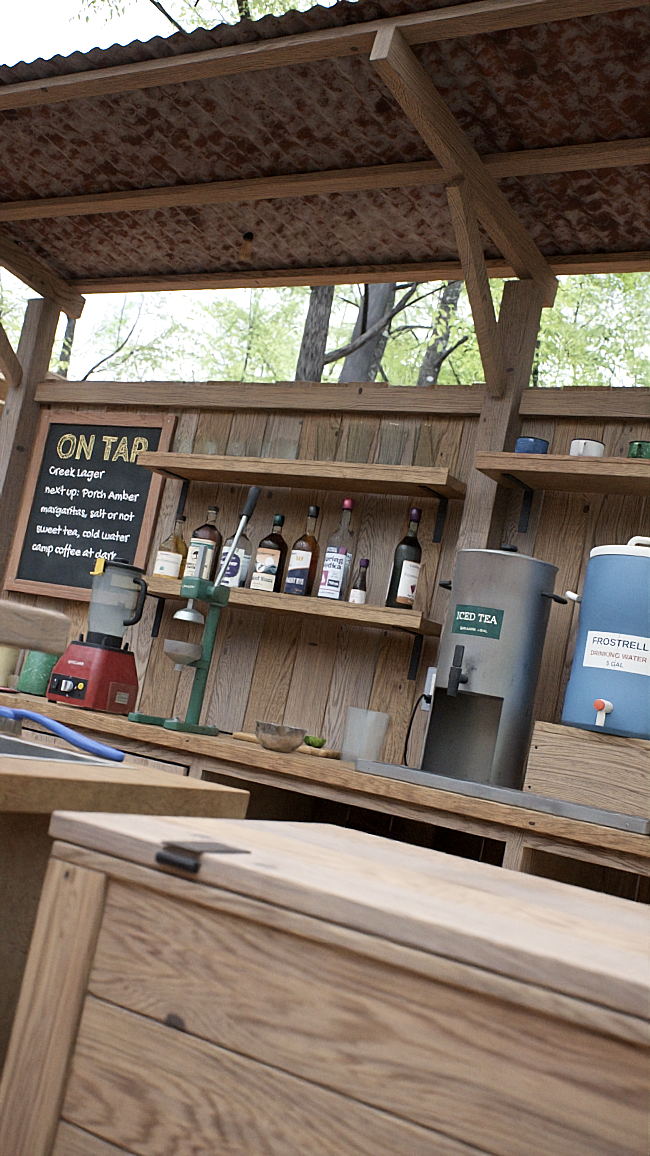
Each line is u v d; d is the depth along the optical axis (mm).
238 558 3576
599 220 3227
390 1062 852
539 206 3234
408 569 3241
